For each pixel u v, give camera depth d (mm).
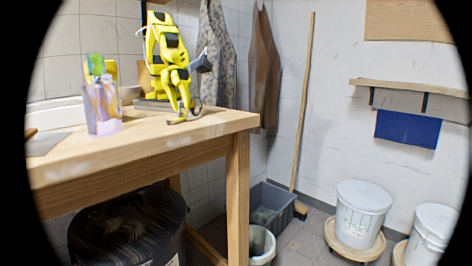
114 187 373
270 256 872
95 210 618
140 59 868
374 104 1144
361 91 1182
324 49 1286
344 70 1227
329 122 1360
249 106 1463
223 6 1150
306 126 1485
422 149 1005
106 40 746
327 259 1092
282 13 1438
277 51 1398
